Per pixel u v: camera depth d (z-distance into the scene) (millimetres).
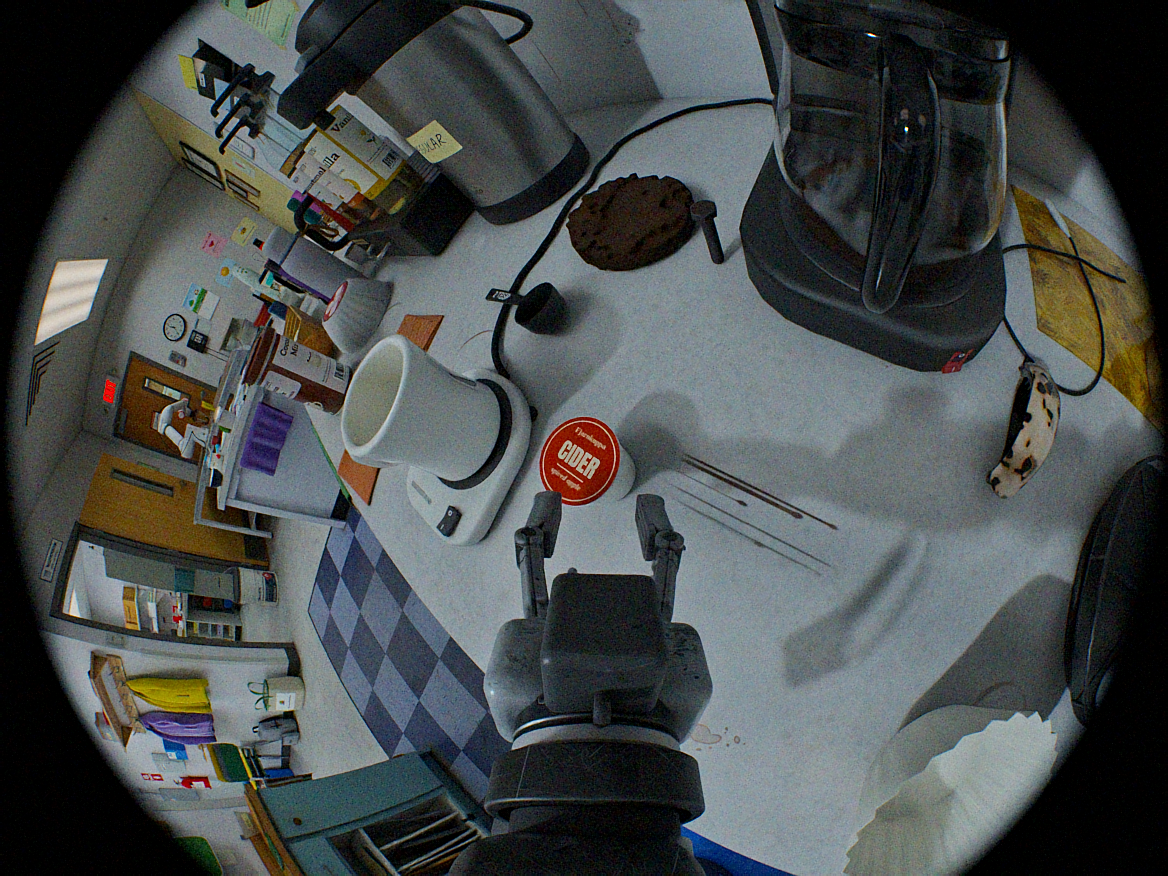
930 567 129
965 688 88
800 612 160
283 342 362
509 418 266
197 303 2064
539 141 297
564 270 316
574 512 243
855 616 144
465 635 255
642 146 330
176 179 1238
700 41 234
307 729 1610
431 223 413
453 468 246
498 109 248
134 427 1726
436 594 280
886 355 159
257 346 335
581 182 354
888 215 66
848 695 129
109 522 979
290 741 1536
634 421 241
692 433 221
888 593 138
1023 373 101
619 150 345
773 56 133
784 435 193
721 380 221
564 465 203
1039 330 104
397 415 186
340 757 1362
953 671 98
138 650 668
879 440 164
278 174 1098
